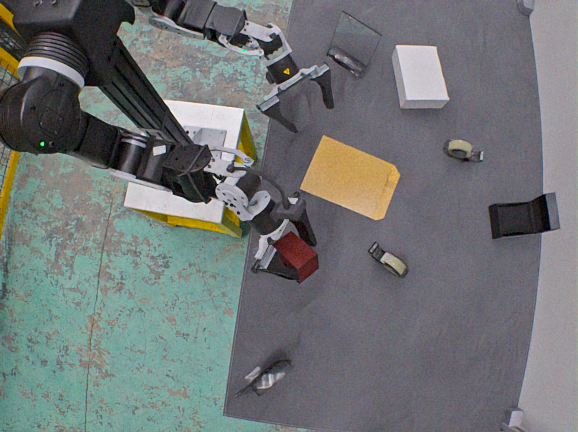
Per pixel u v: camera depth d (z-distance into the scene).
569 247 0.745
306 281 0.858
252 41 0.726
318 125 0.907
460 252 0.867
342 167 0.889
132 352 1.529
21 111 0.385
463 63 0.936
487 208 0.882
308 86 0.922
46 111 0.414
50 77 0.413
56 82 0.421
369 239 0.871
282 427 1.489
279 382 0.826
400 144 0.902
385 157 0.897
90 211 1.612
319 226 0.874
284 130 0.905
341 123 0.908
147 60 1.714
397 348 0.837
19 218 1.606
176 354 1.530
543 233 0.865
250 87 1.691
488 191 0.887
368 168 0.887
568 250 0.748
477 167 0.896
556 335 0.733
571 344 0.671
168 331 1.543
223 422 1.491
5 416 1.468
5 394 1.484
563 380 0.666
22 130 0.393
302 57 0.933
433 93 0.862
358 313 0.848
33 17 0.393
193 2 0.679
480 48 0.944
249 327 0.843
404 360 0.833
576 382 0.624
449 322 0.845
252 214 0.617
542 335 0.790
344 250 0.867
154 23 0.700
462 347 0.836
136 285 1.569
